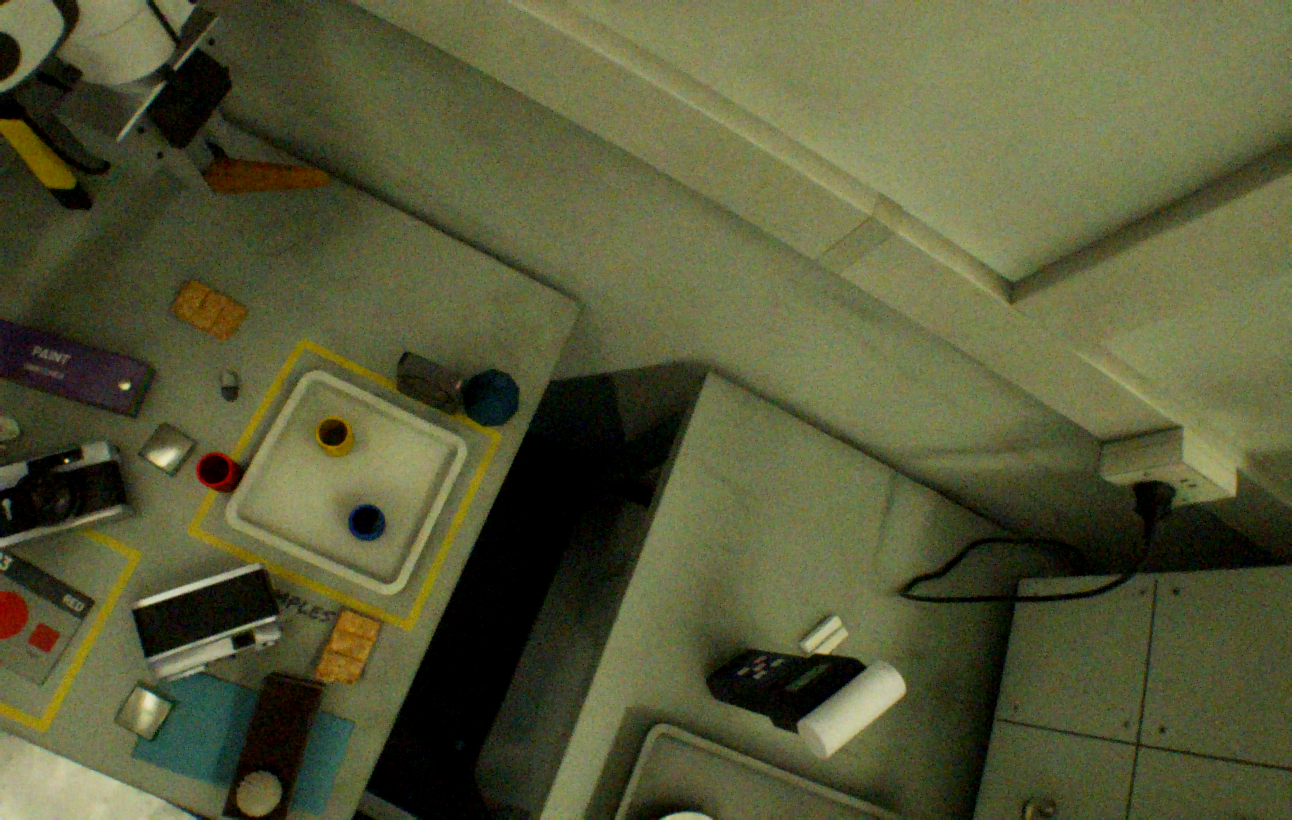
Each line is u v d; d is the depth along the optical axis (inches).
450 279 29.45
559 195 25.81
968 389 27.29
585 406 46.10
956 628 33.81
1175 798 22.56
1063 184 16.95
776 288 26.12
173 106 18.51
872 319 25.57
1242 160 14.20
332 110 25.87
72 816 25.55
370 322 27.81
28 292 23.52
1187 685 24.19
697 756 27.63
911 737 31.38
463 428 28.03
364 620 24.35
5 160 23.64
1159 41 12.79
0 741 25.31
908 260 20.52
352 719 23.89
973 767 32.13
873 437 34.44
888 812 28.32
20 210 24.05
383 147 27.01
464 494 27.37
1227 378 20.64
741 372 33.43
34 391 22.84
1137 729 25.20
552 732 49.86
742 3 15.92
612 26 17.91
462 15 18.07
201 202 26.60
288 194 27.94
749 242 24.23
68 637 21.29
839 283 24.39
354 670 23.80
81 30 15.02
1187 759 22.86
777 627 30.49
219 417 24.92
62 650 21.13
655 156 20.58
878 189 19.70
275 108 27.08
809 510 32.59
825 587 31.83
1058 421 26.80
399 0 18.30
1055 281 18.99
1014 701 31.34
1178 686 24.50
